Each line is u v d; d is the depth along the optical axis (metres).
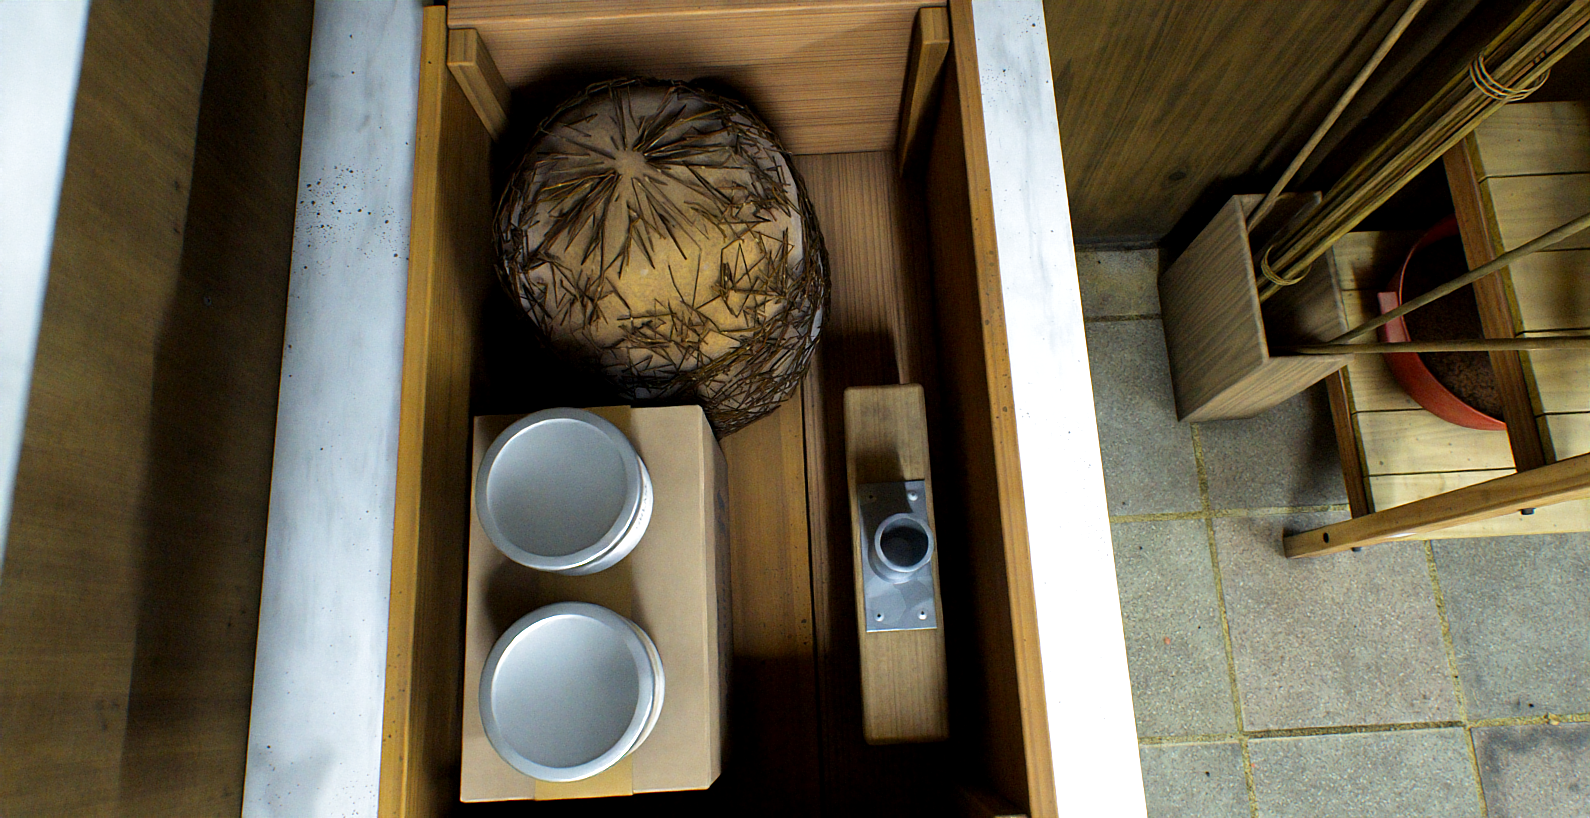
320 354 0.738
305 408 0.727
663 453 0.537
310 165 0.777
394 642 0.501
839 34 0.623
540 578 0.520
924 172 0.751
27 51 0.119
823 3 0.597
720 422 0.664
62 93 0.125
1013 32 0.809
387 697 0.494
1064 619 0.691
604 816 0.644
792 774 0.651
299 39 0.790
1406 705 1.590
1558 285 1.167
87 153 0.546
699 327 0.565
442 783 0.530
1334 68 1.266
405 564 0.510
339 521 0.706
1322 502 1.673
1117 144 1.426
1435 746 1.575
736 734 0.657
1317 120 1.391
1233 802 1.553
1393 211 1.705
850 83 0.677
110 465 0.552
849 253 0.744
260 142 0.724
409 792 0.487
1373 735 1.579
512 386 0.693
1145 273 1.776
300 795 0.660
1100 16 1.137
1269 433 1.703
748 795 0.648
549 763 0.453
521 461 0.488
